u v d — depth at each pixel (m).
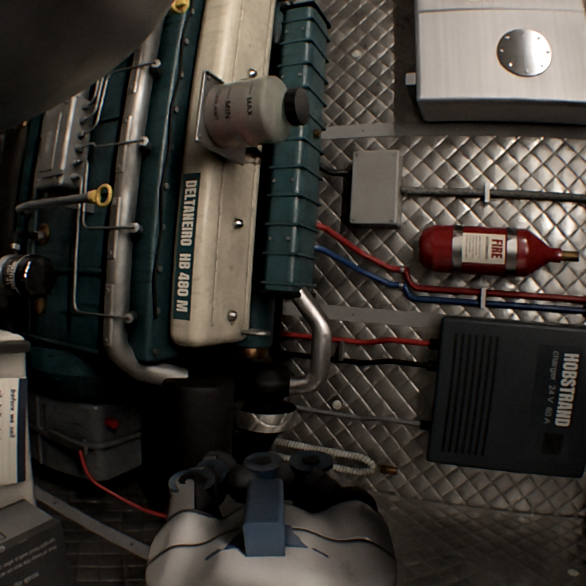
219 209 0.883
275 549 0.142
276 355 1.415
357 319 1.306
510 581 0.773
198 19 0.877
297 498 0.215
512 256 1.008
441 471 1.201
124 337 0.845
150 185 0.851
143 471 1.283
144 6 0.102
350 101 1.312
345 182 1.321
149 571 0.154
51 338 0.971
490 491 1.140
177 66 0.842
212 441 0.872
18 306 1.303
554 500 1.061
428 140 1.217
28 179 1.105
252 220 1.004
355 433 1.309
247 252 1.002
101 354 0.894
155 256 0.854
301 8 1.005
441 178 1.205
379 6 1.265
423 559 0.891
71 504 0.999
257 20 0.938
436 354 1.214
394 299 1.263
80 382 0.959
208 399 0.864
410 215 1.243
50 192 0.893
